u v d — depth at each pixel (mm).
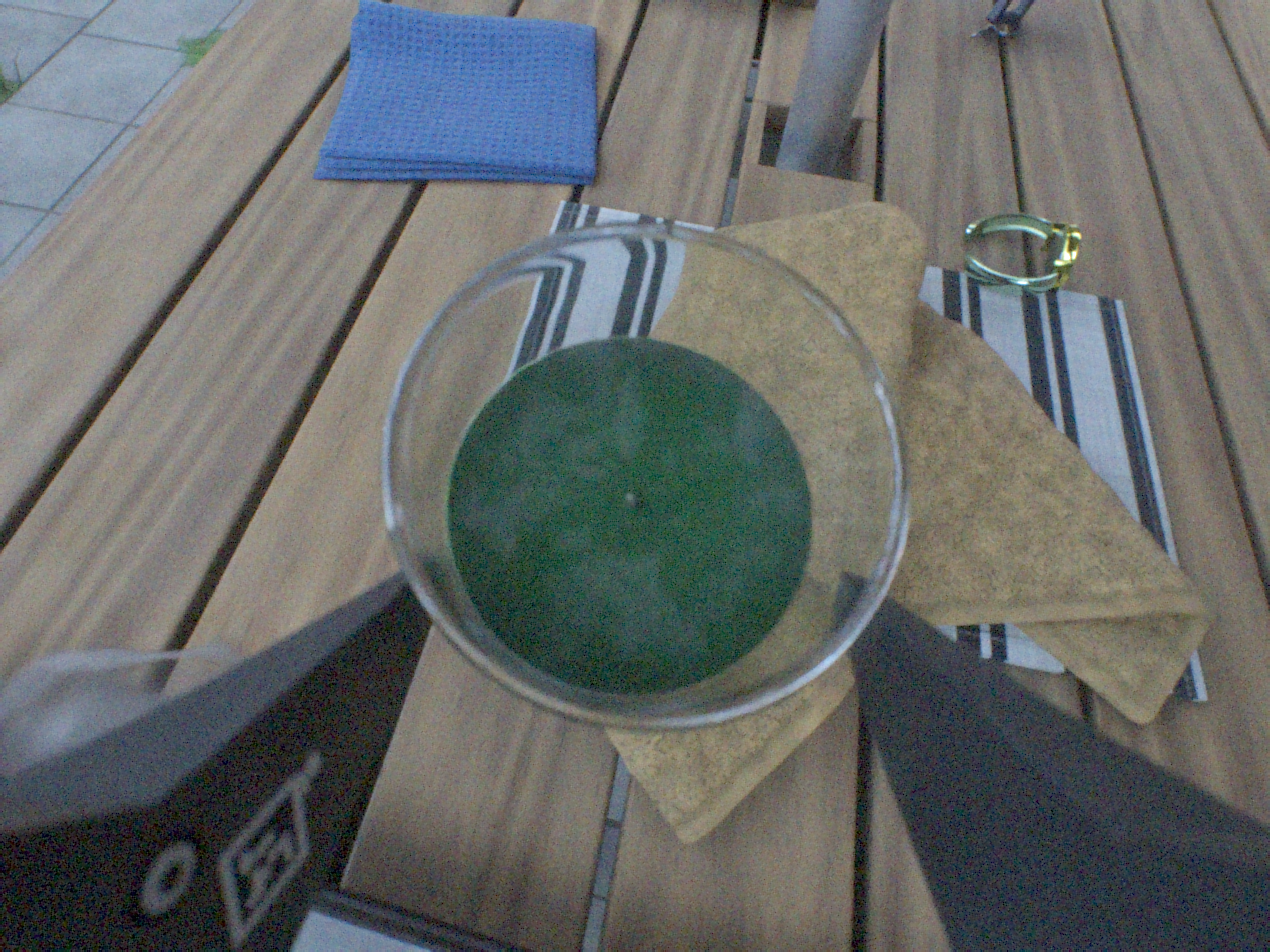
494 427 131
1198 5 529
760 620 127
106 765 63
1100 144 434
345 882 219
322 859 87
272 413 301
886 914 223
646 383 139
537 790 235
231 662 248
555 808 232
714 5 487
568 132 397
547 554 127
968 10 505
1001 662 266
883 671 100
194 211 358
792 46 467
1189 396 337
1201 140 443
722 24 475
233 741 68
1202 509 306
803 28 479
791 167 421
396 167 376
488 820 229
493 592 123
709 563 130
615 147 404
